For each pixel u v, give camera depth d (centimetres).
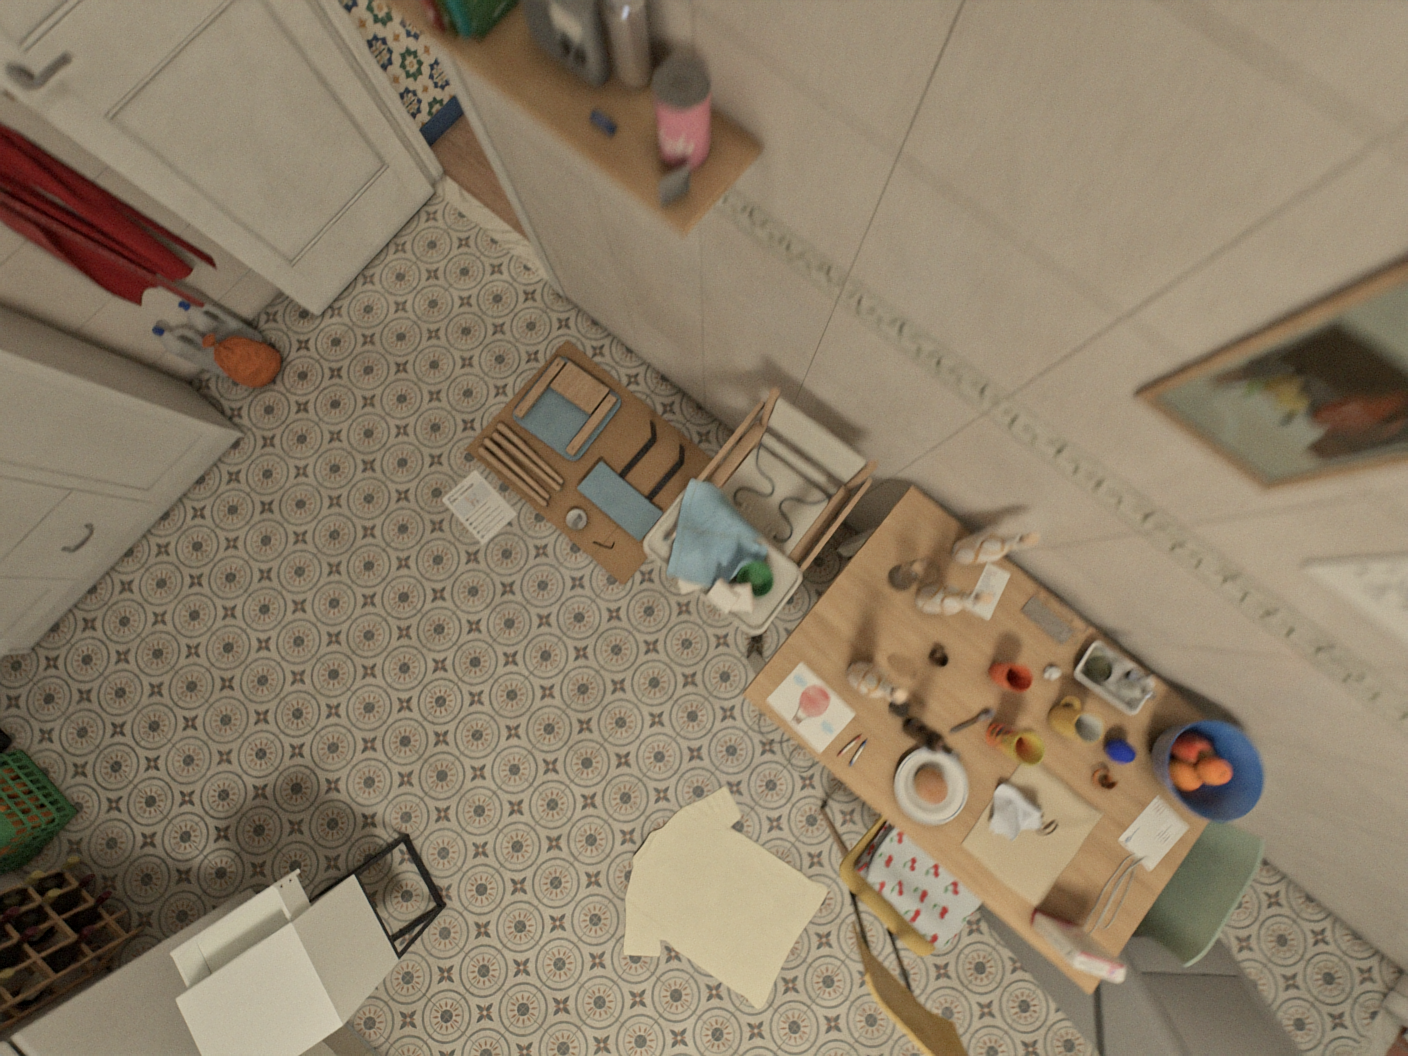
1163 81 45.0
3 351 141.8
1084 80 48.5
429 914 190.4
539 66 82.8
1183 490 79.6
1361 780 109.5
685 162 78.6
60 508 178.5
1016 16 48.2
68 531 185.5
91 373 166.5
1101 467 87.5
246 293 214.5
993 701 129.0
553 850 195.4
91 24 127.8
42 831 196.3
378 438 216.3
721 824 195.8
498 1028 187.8
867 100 64.1
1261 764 116.8
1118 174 52.6
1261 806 156.0
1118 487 88.6
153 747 200.8
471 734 200.9
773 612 130.8
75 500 180.6
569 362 215.4
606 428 215.6
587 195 134.8
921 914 144.4
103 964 186.1
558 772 199.0
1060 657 130.3
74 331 179.7
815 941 190.9
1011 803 124.6
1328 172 42.7
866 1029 187.1
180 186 160.0
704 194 79.8
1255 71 41.0
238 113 161.0
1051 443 91.1
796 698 129.2
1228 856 122.7
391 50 198.4
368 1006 188.9
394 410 217.8
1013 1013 187.6
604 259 161.4
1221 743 122.7
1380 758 99.3
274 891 144.7
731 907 192.1
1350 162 41.5
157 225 177.7
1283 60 39.6
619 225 136.1
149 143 149.5
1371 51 36.6
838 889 193.2
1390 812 111.7
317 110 176.9
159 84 143.8
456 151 233.2
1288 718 109.4
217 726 201.7
